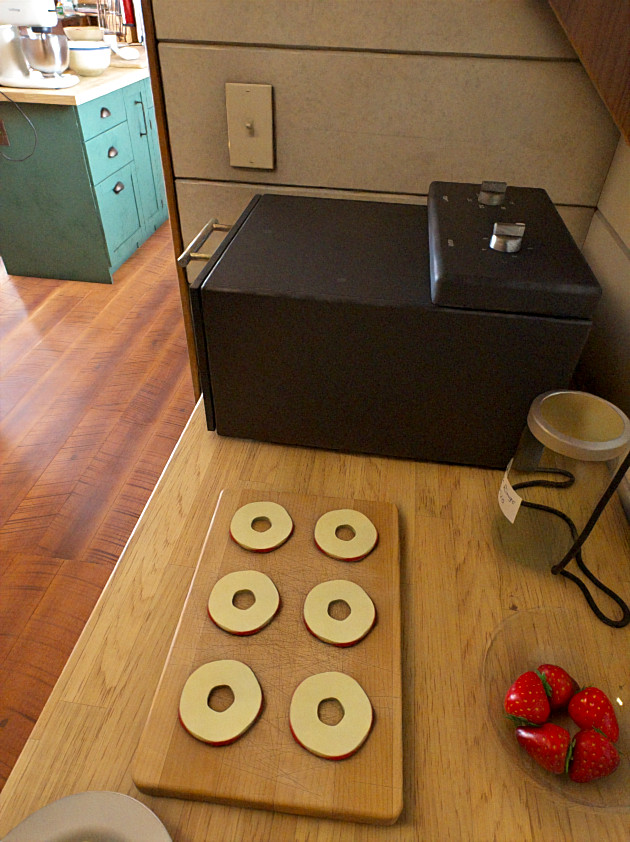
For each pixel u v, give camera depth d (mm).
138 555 579
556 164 824
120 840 379
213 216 946
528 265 563
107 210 2913
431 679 486
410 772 430
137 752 418
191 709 437
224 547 565
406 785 423
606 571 579
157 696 449
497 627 527
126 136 3013
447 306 565
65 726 449
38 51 2466
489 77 769
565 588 562
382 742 427
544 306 544
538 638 519
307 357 620
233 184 910
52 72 2559
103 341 2618
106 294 2984
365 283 601
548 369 587
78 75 2870
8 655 1435
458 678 488
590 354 812
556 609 543
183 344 2616
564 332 558
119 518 1794
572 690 451
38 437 2085
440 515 633
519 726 440
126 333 2679
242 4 756
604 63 631
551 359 579
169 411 2226
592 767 409
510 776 429
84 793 394
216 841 393
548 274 548
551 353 575
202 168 899
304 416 674
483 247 597
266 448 712
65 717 454
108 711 459
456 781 426
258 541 565
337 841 395
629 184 742
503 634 521
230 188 913
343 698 447
